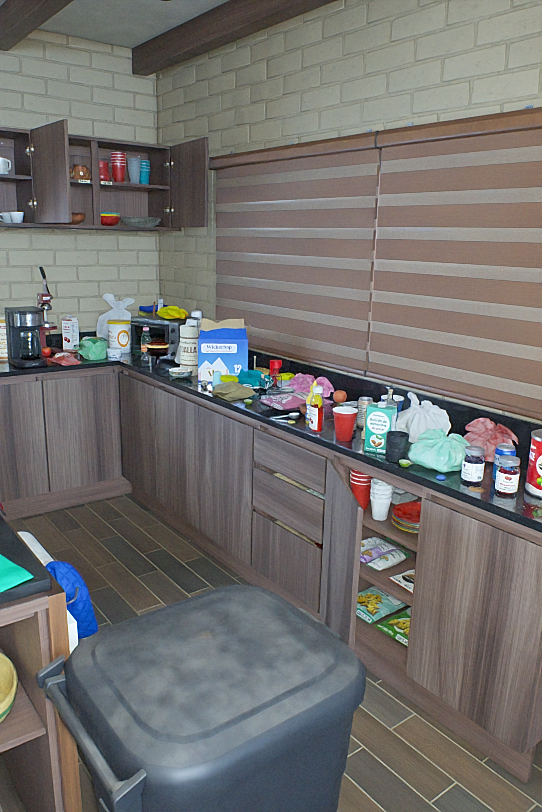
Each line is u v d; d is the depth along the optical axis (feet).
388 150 9.072
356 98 9.637
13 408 11.861
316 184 10.349
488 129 7.677
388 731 7.319
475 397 8.450
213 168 12.506
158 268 15.303
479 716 6.740
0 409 11.718
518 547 6.096
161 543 11.737
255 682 4.140
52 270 13.782
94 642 4.610
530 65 7.425
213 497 10.626
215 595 5.188
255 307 12.133
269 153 11.042
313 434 8.355
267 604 5.061
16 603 4.487
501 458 6.464
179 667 4.225
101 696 4.082
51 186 11.395
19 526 12.236
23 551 5.050
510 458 6.476
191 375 11.725
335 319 10.422
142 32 12.671
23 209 12.688
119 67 13.700
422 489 6.968
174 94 13.745
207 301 13.806
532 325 7.678
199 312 12.196
